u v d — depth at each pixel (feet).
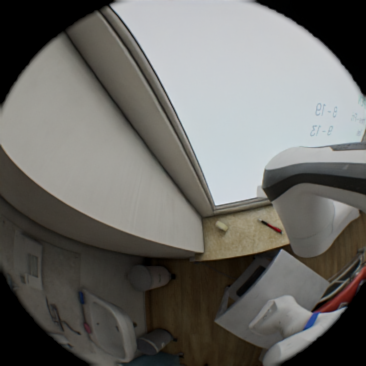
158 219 0.749
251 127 0.733
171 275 3.585
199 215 1.835
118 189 0.488
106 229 0.472
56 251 1.352
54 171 0.223
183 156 0.875
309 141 0.725
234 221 1.760
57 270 1.172
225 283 3.013
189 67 0.428
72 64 0.169
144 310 2.847
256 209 1.717
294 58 0.206
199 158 1.008
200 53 0.354
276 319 0.535
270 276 1.128
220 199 1.629
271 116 0.630
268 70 0.364
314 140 0.698
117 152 0.512
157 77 0.458
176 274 3.665
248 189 1.430
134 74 0.385
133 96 0.487
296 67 0.257
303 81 0.318
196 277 3.416
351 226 1.483
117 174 0.496
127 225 0.492
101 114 0.416
